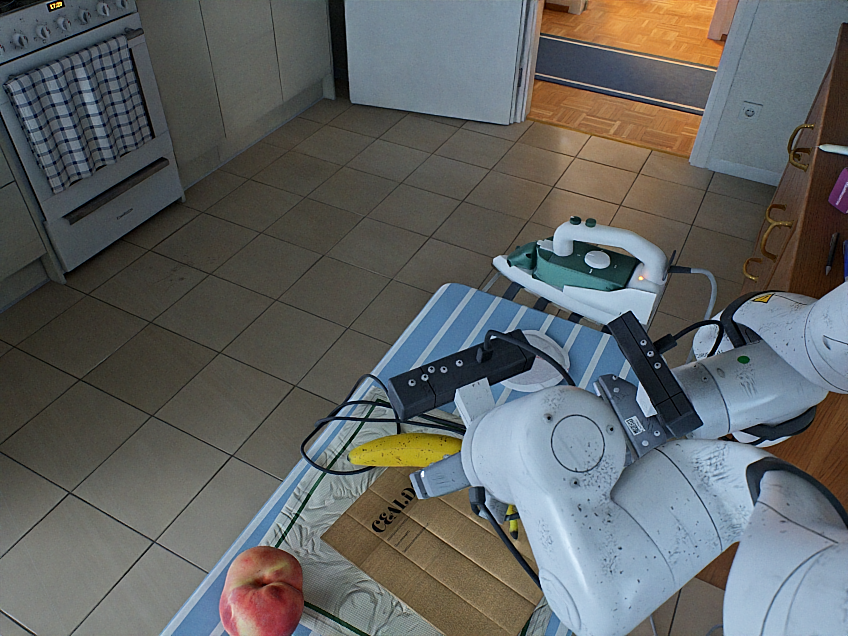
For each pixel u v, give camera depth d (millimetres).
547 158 3214
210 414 2043
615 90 3774
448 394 551
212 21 2699
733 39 2790
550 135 3385
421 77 3403
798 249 1216
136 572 1673
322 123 3447
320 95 3633
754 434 681
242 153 3207
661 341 616
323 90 3637
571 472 400
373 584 744
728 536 415
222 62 2822
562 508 398
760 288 1705
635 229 2793
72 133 2186
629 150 3284
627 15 4697
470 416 550
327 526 795
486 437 464
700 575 1669
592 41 4329
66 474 1879
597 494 404
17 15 1987
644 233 2773
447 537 783
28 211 2257
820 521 302
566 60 4079
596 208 2905
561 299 1103
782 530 291
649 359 601
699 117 3556
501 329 1049
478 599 729
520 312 1079
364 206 2889
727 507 411
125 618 1589
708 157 3138
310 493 828
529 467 400
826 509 326
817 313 563
